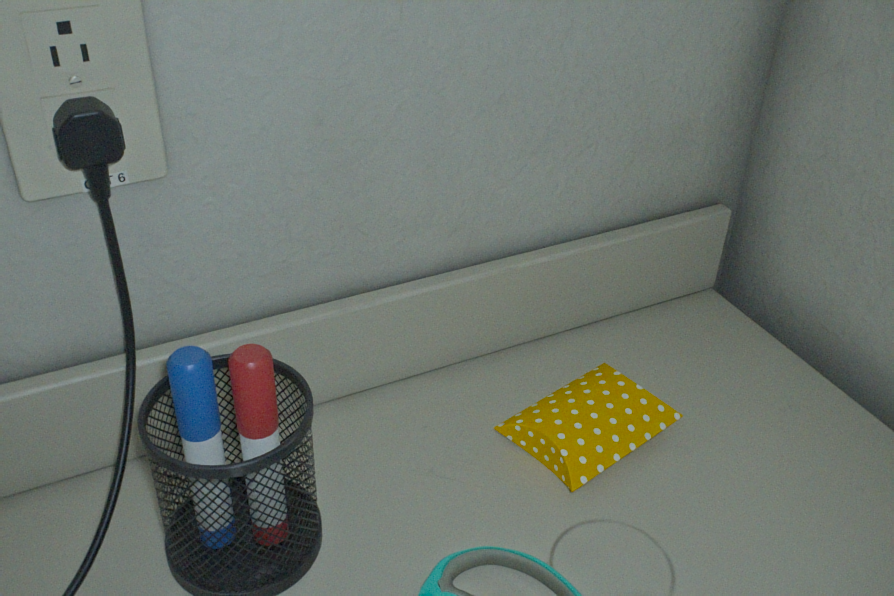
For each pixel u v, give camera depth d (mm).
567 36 534
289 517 497
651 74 580
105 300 486
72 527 490
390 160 523
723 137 643
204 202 482
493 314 606
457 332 599
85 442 509
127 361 474
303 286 542
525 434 541
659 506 517
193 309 514
